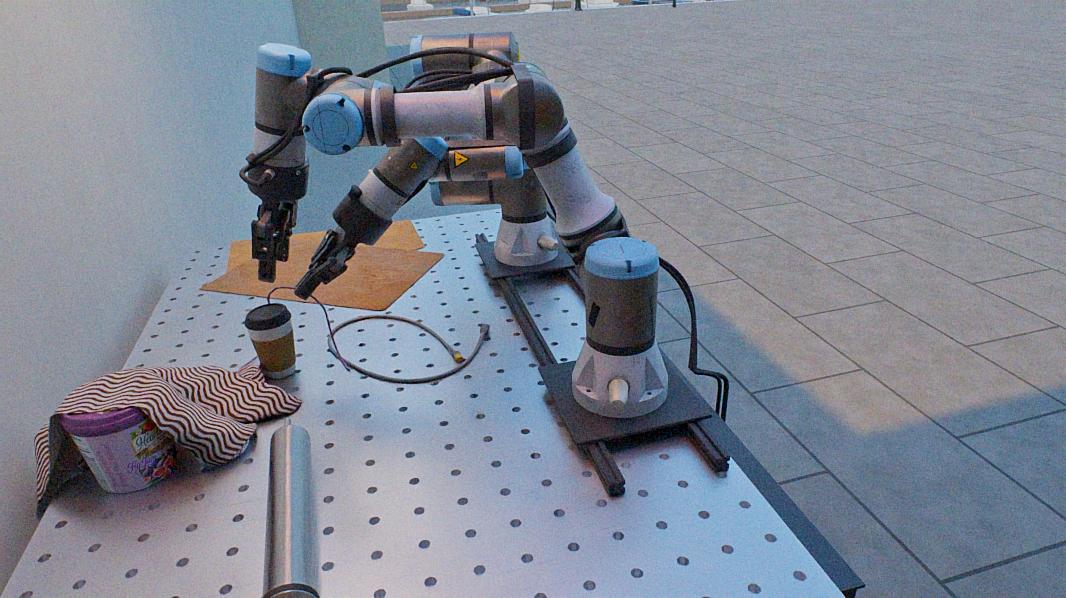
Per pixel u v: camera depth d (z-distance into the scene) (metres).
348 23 8.343
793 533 0.700
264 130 0.812
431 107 0.720
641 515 0.729
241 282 1.335
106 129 1.317
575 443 0.810
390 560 0.688
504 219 1.285
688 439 0.841
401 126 0.724
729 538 0.694
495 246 1.314
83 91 1.231
